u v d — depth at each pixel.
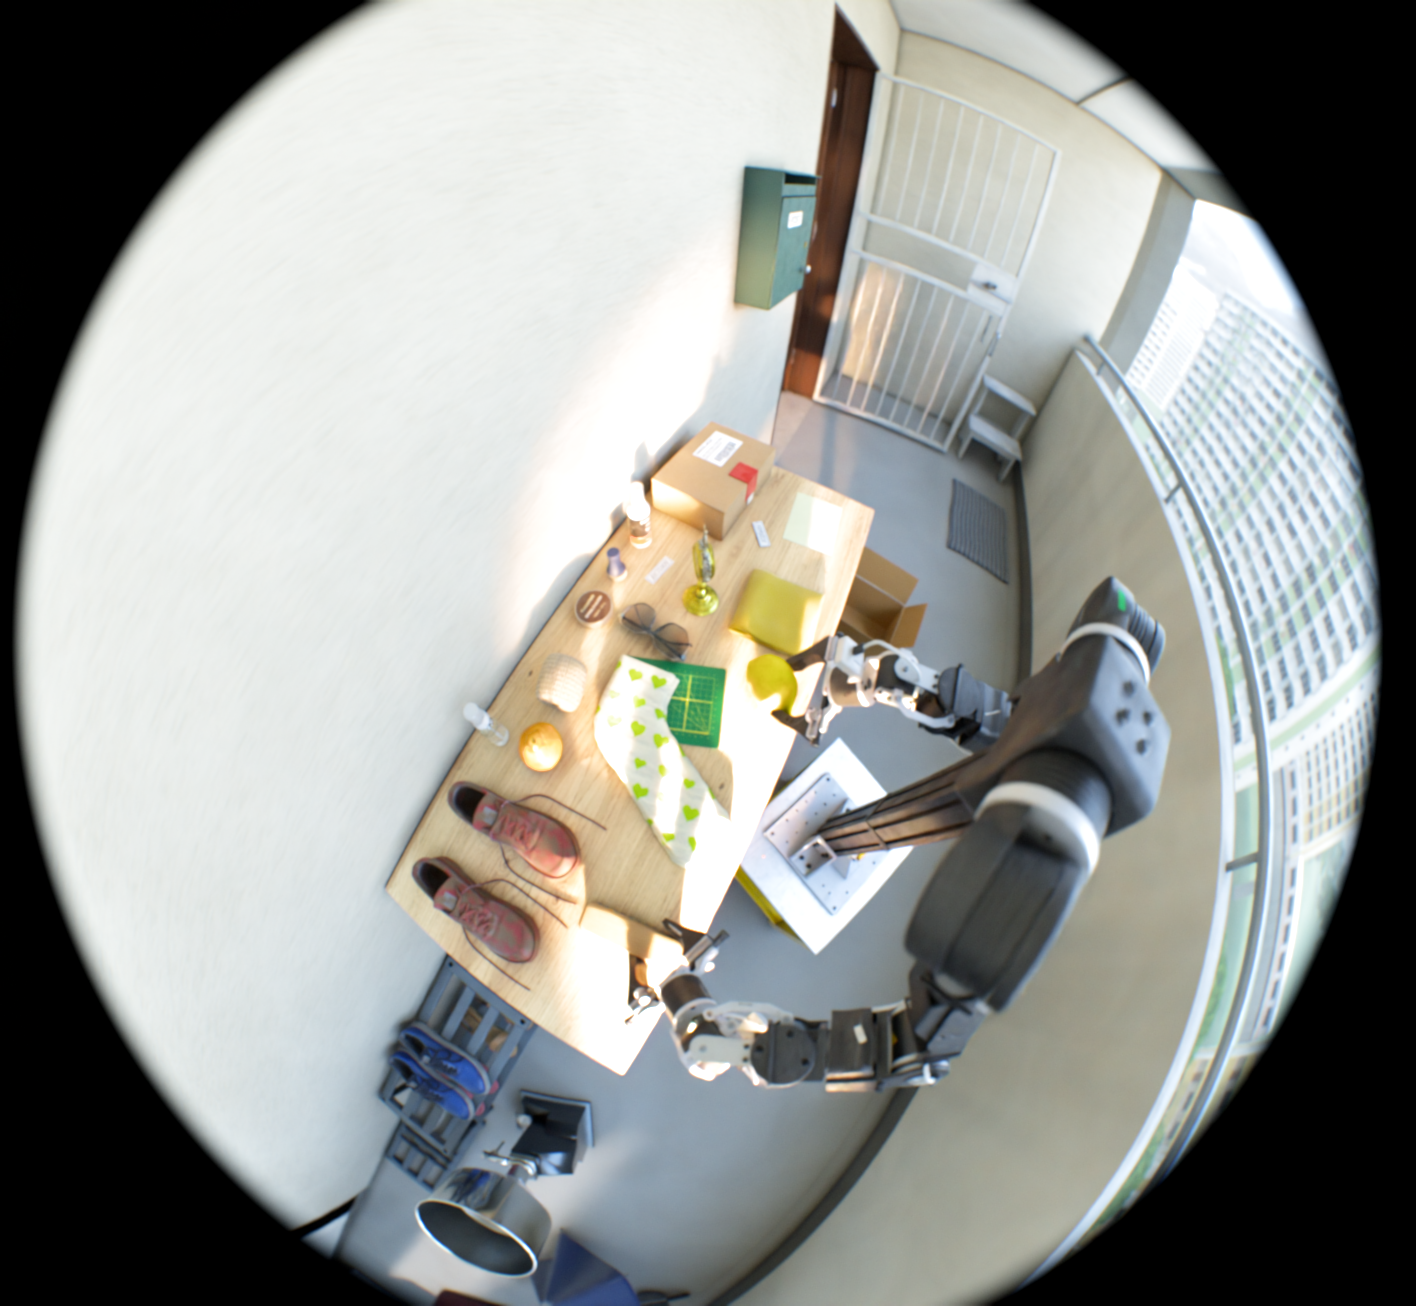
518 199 0.268
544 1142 0.609
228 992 0.165
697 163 0.436
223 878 0.204
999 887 0.171
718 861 0.577
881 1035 0.277
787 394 2.439
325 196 0.106
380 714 0.435
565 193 0.309
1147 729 0.177
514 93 0.155
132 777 0.097
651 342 0.643
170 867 0.129
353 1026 0.439
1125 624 0.245
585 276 0.426
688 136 0.375
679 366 0.772
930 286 1.799
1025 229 1.135
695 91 0.303
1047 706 0.241
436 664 0.513
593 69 0.181
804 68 0.388
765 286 0.762
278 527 0.232
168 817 0.138
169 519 0.120
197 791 0.180
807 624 0.748
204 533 0.158
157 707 0.133
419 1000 0.691
